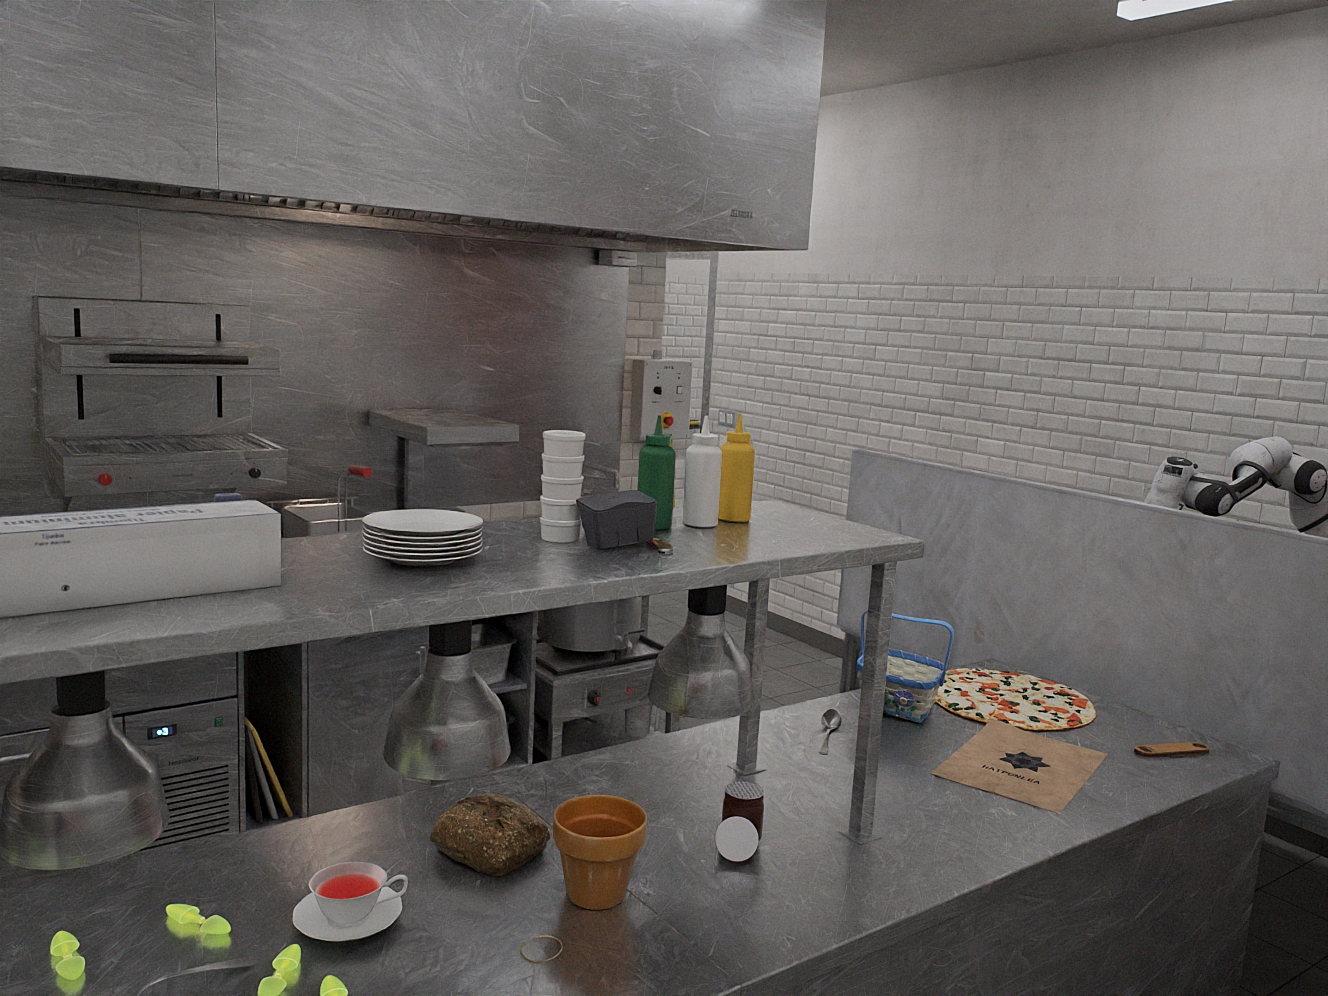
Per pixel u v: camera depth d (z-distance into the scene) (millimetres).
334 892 1526
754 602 2056
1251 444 3200
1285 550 2394
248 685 3760
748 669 1786
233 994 1375
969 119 4866
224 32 2486
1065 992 1976
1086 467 4489
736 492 1842
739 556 1601
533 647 3745
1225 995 2384
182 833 3121
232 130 2531
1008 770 2186
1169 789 2143
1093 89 4370
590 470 4557
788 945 1543
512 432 3682
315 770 3326
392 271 3912
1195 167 4053
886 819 1946
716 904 1638
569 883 1608
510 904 1608
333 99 2651
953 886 1729
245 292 3630
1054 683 2714
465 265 4072
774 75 3426
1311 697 2367
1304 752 2387
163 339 3366
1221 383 4019
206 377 3489
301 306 3745
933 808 2000
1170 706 2633
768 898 1663
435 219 3853
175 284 3501
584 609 3956
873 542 1753
